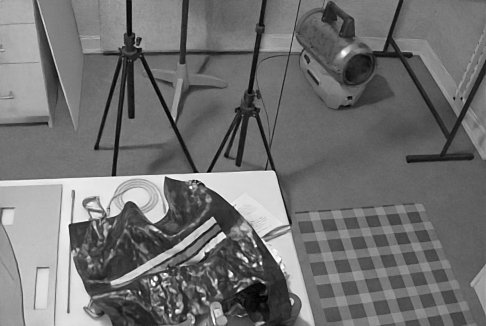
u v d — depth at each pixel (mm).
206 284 1031
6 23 1991
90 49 2845
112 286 1077
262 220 1258
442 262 2136
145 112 2572
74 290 1082
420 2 2927
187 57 2905
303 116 2667
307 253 2107
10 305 1028
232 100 2695
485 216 2335
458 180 2476
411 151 2578
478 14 2585
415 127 2706
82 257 1107
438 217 2304
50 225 1177
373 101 2813
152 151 2402
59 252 1140
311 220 2224
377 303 1978
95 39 2804
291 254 1201
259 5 2724
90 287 1081
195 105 2641
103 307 1015
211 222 1105
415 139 2642
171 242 1079
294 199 2295
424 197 2378
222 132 2530
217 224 1113
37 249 1130
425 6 2952
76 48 2629
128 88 1873
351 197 2334
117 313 1030
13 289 1054
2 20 1978
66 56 2364
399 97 2864
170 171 2332
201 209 1120
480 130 2621
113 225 1169
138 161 2352
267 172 1364
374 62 2554
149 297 1015
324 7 2880
